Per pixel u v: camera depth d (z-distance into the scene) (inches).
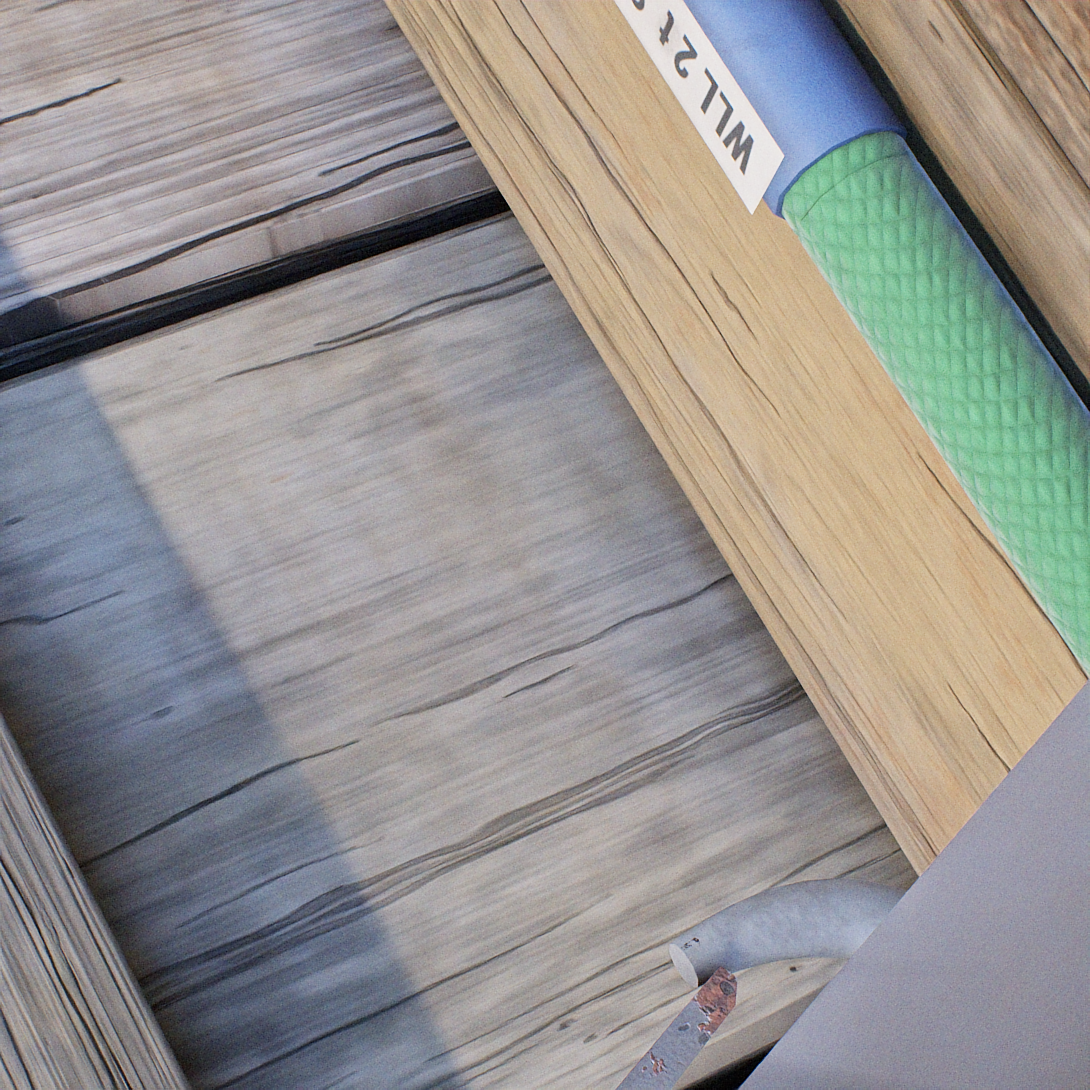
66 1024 18.44
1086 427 16.85
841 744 21.23
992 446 16.81
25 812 19.04
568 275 22.37
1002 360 16.89
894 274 17.14
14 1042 18.30
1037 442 16.72
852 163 17.35
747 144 17.65
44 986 18.52
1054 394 16.87
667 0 17.87
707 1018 17.23
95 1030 18.47
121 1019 18.54
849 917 17.85
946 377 16.95
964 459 16.97
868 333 17.39
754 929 17.70
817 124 17.39
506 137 22.47
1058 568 16.62
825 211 17.38
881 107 17.56
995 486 16.84
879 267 17.18
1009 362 16.88
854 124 17.39
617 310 21.89
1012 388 16.83
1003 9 16.62
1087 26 16.04
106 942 18.76
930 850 20.65
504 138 22.50
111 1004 18.57
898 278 17.12
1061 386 16.94
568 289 22.45
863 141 17.40
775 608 21.38
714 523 21.73
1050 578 16.68
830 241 17.40
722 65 17.58
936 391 17.01
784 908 17.80
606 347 22.24
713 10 17.75
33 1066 18.26
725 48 17.69
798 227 17.66
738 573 21.68
